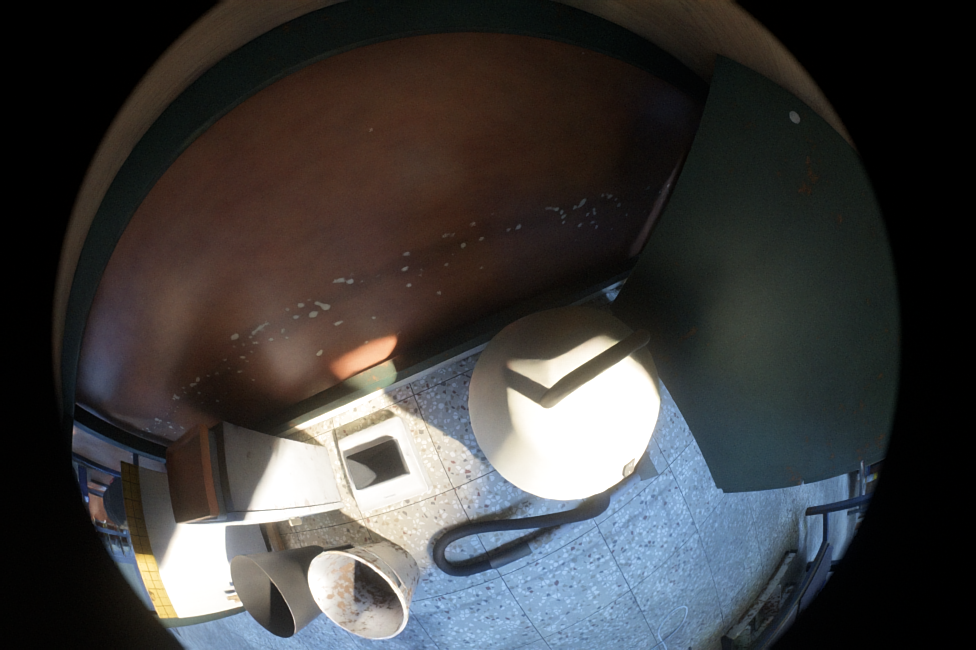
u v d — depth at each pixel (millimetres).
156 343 166
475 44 131
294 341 382
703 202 176
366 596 361
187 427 338
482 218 368
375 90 148
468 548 495
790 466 101
